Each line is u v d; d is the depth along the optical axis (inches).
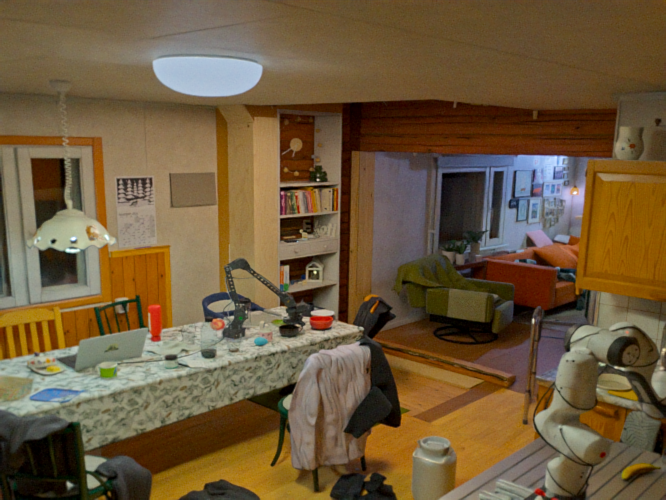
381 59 82.57
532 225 333.32
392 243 253.98
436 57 79.76
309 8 52.20
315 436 134.58
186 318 203.18
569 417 75.75
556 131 184.64
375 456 154.00
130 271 186.17
